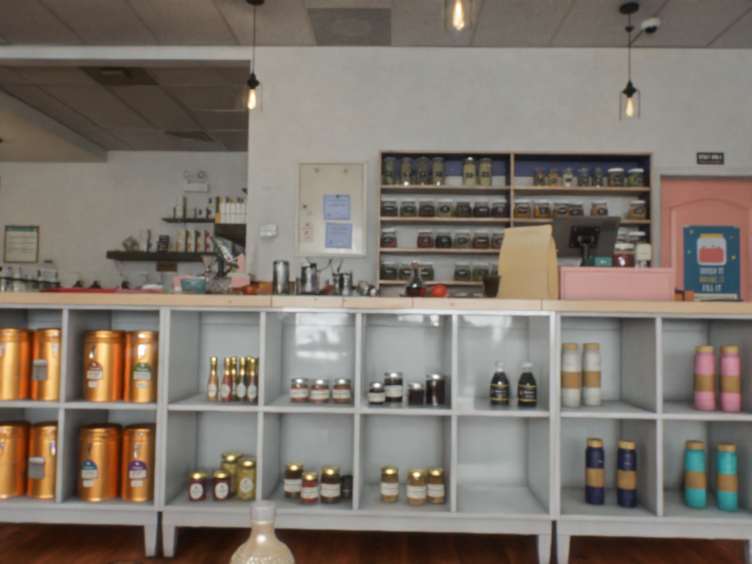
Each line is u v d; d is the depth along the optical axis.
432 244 4.634
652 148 4.831
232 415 2.718
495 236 4.610
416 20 4.483
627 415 2.306
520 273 2.551
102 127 6.938
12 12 4.447
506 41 4.799
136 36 4.811
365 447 2.698
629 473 2.389
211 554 2.380
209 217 7.608
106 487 2.394
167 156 7.894
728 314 2.312
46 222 7.891
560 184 4.834
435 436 2.693
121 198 7.883
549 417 2.315
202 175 7.769
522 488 2.637
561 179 4.836
